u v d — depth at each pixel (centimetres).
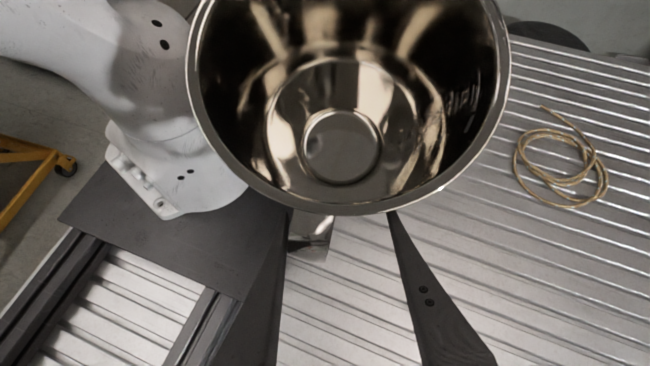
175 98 30.5
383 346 41.6
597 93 60.3
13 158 125.8
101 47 22.9
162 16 28.5
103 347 43.1
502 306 43.5
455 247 47.3
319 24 26.0
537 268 45.8
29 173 151.0
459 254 47.7
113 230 44.4
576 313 43.0
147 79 27.4
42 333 41.6
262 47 24.4
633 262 46.0
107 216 45.3
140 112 29.9
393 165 28.6
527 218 50.5
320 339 42.0
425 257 46.7
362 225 49.1
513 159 53.5
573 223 48.7
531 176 52.5
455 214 51.0
